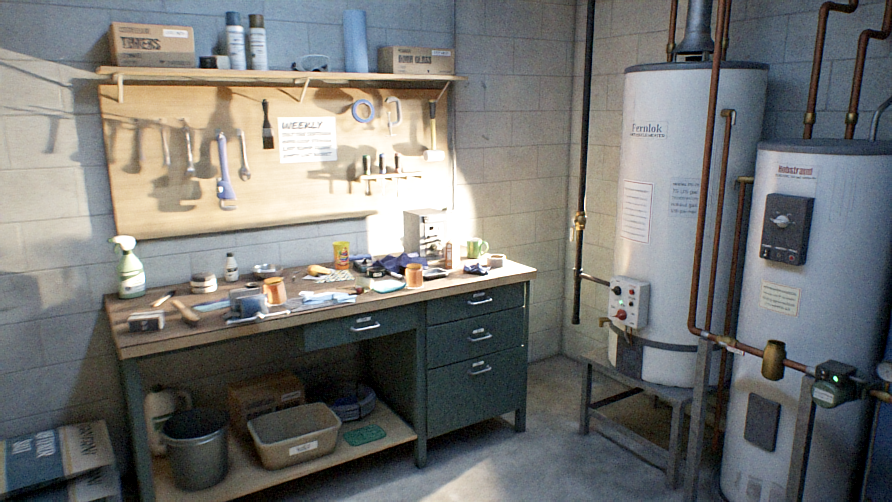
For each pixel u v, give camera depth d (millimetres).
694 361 2642
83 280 2527
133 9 2433
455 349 2784
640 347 2714
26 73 2291
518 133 3586
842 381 1822
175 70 2360
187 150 2584
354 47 2780
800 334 2185
